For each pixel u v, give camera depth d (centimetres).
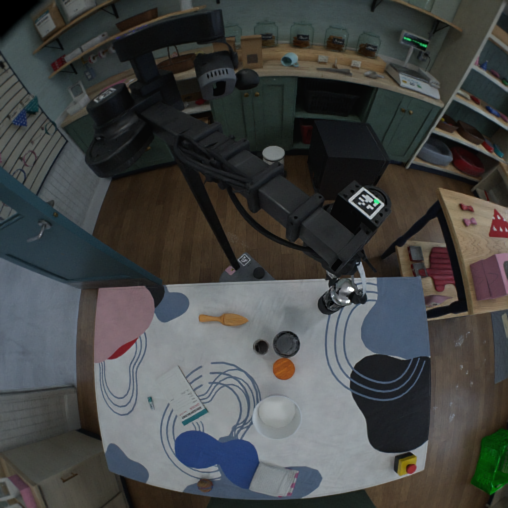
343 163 123.6
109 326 68.5
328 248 20.6
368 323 70.0
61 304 142.5
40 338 133.3
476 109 88.8
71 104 82.5
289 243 26.9
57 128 84.1
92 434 112.7
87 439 101.7
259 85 105.1
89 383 127.0
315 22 75.6
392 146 153.2
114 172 26.8
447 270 124.8
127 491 102.9
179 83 118.7
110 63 77.9
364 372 66.0
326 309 63.5
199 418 61.7
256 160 22.6
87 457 79.7
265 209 24.1
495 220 75.5
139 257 153.3
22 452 46.1
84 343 135.1
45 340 133.2
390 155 164.5
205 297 71.8
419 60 88.5
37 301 142.4
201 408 62.0
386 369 66.1
